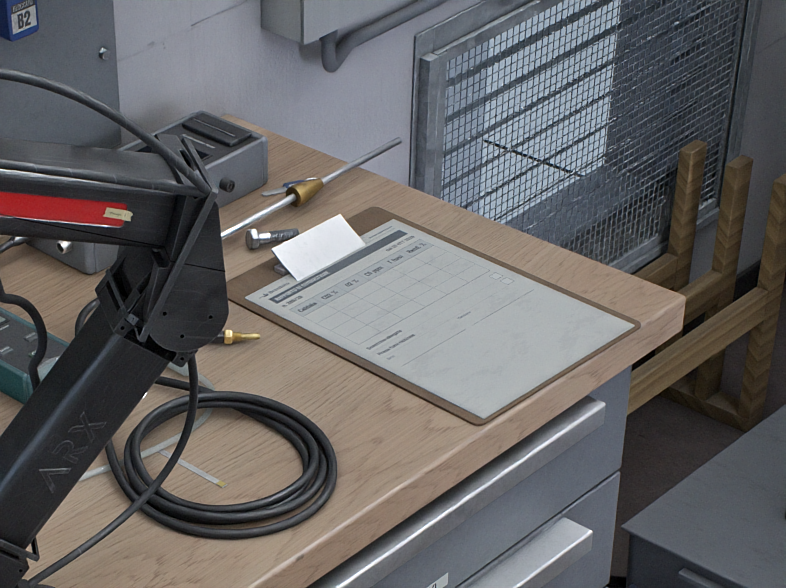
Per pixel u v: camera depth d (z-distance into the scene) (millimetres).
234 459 1792
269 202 2161
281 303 1990
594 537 2127
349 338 1934
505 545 1998
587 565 2141
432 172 2633
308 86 2419
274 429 1822
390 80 2527
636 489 3069
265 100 2373
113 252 2060
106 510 1739
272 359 1918
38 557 1467
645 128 3272
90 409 1414
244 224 2088
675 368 2917
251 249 2084
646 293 1986
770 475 2756
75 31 2098
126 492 1743
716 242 3054
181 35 2230
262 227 2119
